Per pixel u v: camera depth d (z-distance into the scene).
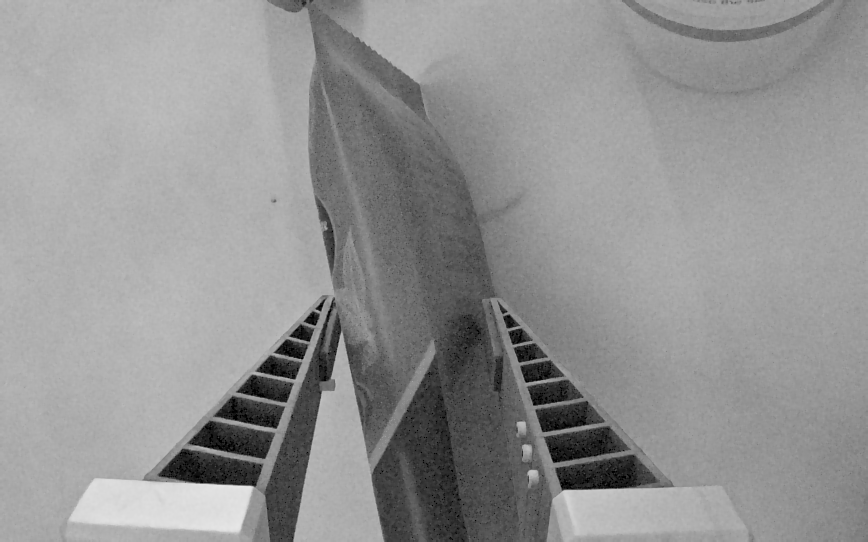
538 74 0.225
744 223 0.202
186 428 0.269
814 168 0.195
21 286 0.305
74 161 0.296
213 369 0.265
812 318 0.194
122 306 0.282
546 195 0.223
